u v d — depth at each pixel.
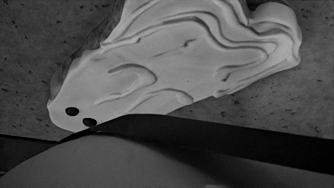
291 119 0.267
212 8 0.197
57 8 0.219
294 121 0.268
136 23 0.206
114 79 0.232
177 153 0.091
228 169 0.087
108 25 0.215
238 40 0.209
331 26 0.217
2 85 0.260
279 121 0.268
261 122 0.270
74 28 0.227
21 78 0.255
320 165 0.072
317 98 0.253
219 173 0.086
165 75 0.228
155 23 0.204
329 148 0.077
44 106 0.271
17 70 0.251
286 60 0.215
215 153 0.092
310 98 0.253
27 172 0.097
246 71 0.223
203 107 0.264
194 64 0.221
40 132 0.290
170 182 0.083
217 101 0.259
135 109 0.247
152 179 0.084
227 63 0.220
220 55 0.216
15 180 0.096
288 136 0.084
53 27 0.227
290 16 0.201
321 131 0.273
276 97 0.254
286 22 0.199
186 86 0.232
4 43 0.237
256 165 0.090
